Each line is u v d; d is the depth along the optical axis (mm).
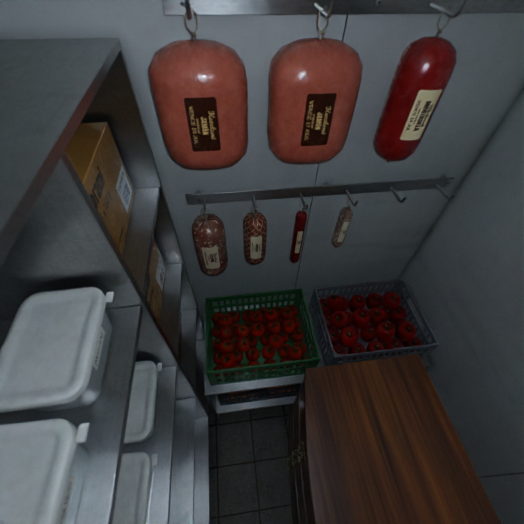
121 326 622
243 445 1587
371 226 1256
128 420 757
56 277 547
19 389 441
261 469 1522
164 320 1054
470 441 1200
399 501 801
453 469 849
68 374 457
